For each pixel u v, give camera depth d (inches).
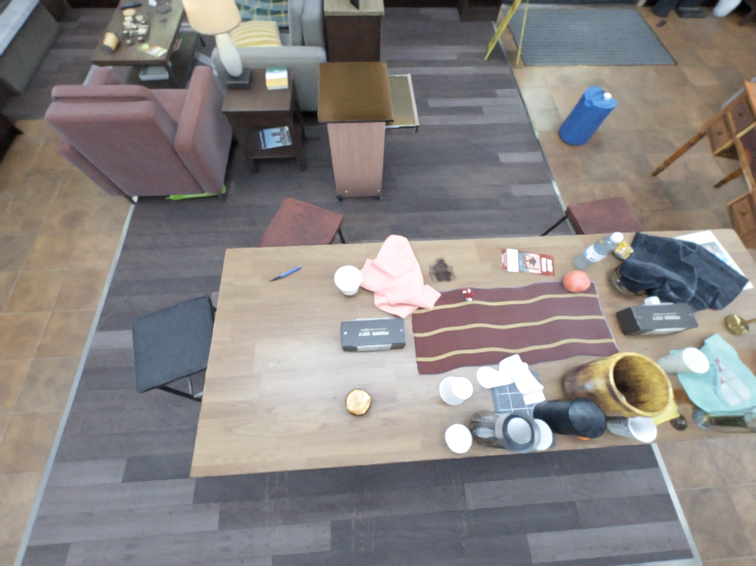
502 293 45.74
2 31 107.82
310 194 97.75
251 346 41.73
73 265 85.55
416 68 125.40
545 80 124.34
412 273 44.85
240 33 94.32
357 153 78.94
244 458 36.33
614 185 102.50
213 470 35.76
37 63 119.26
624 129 113.73
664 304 42.59
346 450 36.94
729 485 67.90
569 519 64.57
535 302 45.34
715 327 44.54
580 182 102.66
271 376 40.20
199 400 66.54
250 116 82.20
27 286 82.68
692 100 121.54
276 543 61.71
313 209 63.93
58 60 121.71
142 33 101.65
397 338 39.58
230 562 60.32
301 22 86.48
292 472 66.76
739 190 102.99
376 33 86.67
